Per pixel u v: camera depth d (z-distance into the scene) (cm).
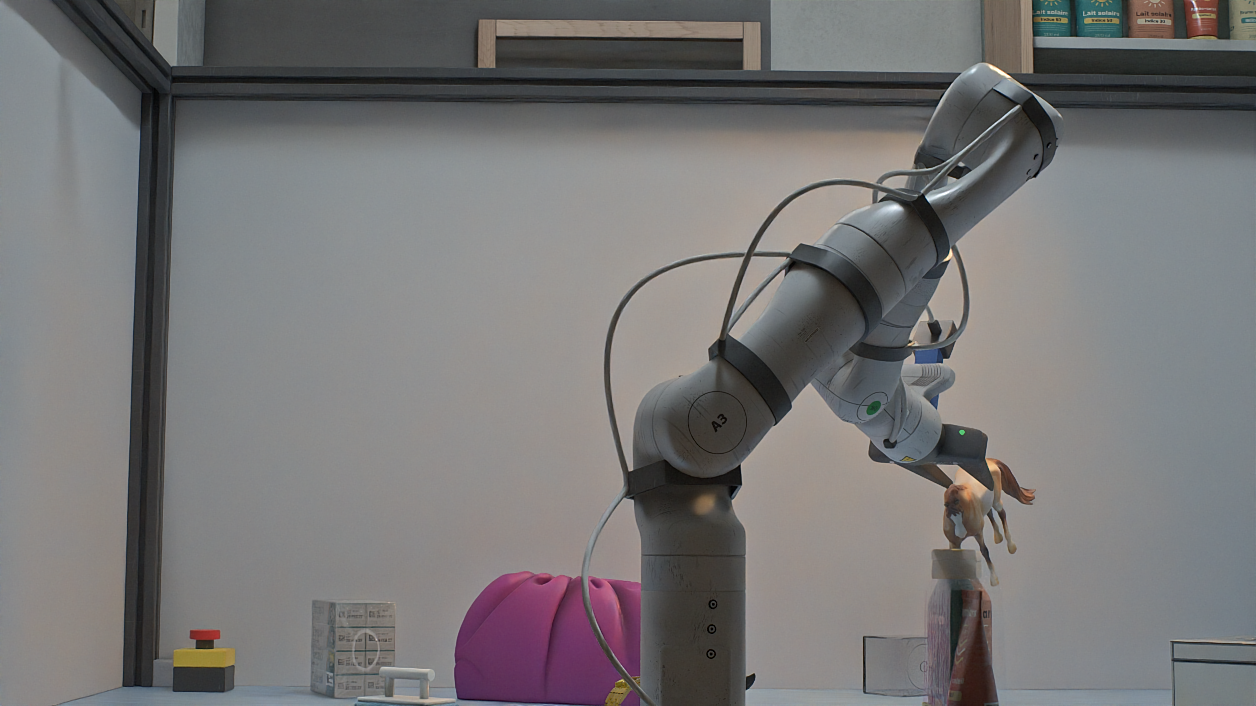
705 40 331.5
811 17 333.5
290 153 266.0
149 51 250.3
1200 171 267.7
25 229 209.5
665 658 161.6
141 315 259.2
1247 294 265.9
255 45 331.2
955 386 263.9
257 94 263.0
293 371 262.7
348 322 263.6
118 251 250.8
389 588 259.8
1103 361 264.6
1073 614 260.8
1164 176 267.6
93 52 237.2
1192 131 268.3
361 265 264.5
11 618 205.2
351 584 259.7
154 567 255.7
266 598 259.4
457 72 263.5
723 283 265.0
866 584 260.8
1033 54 313.1
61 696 224.7
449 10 332.5
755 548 261.1
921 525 261.8
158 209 260.8
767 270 265.3
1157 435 263.6
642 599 165.6
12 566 205.5
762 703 233.6
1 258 201.1
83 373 234.0
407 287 264.2
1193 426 263.8
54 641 221.7
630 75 263.8
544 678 231.0
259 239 264.6
